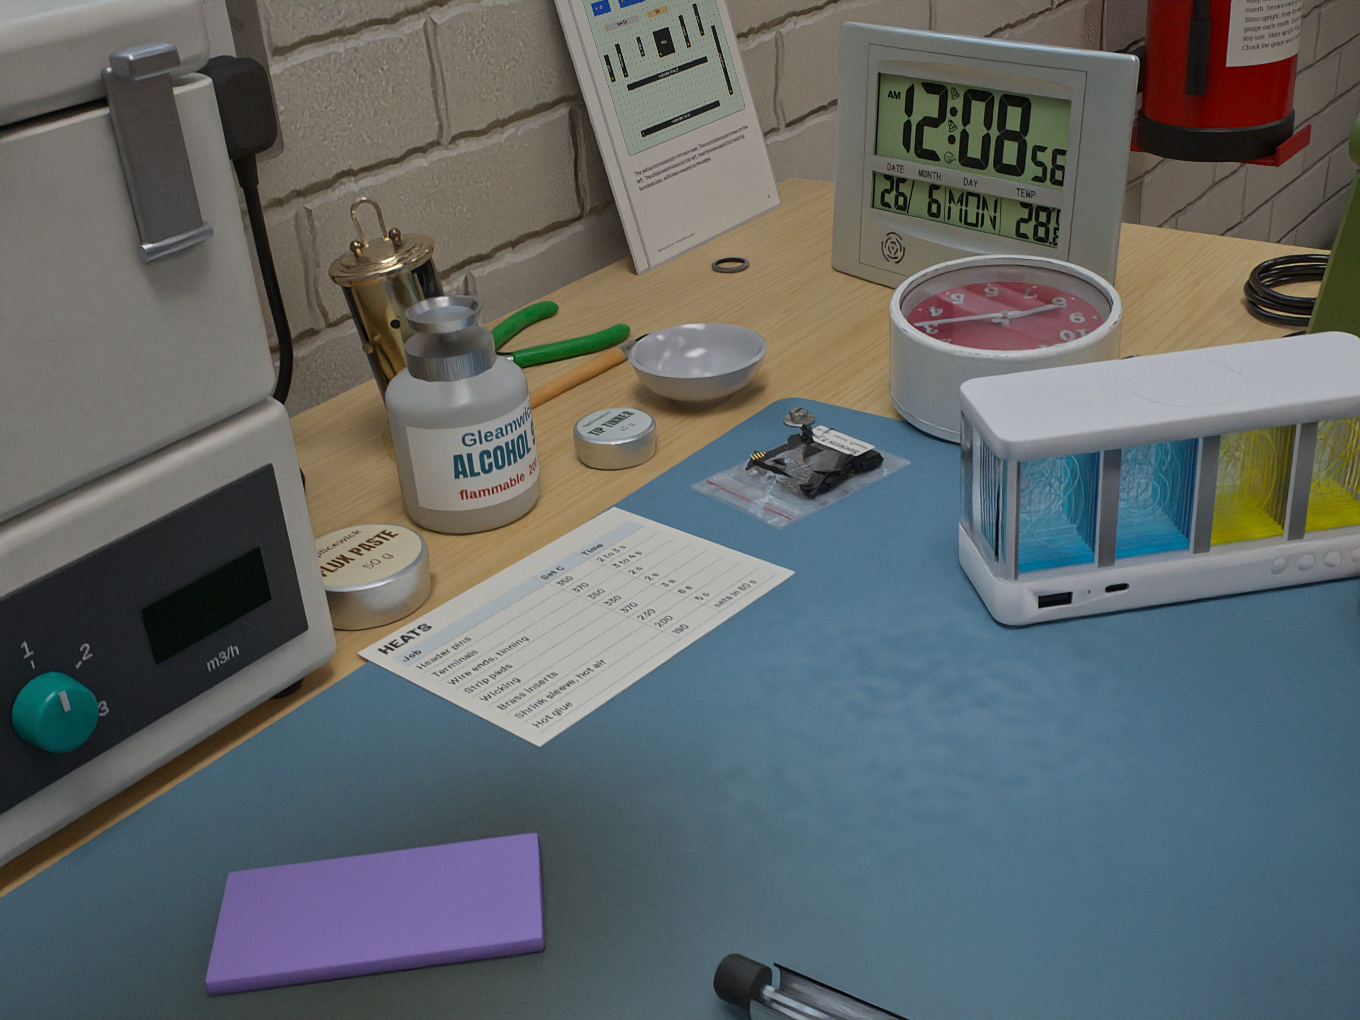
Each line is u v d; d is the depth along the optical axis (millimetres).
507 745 570
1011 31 1440
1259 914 467
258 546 568
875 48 910
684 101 1039
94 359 500
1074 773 531
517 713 587
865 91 925
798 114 1204
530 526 721
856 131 939
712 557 678
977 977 454
